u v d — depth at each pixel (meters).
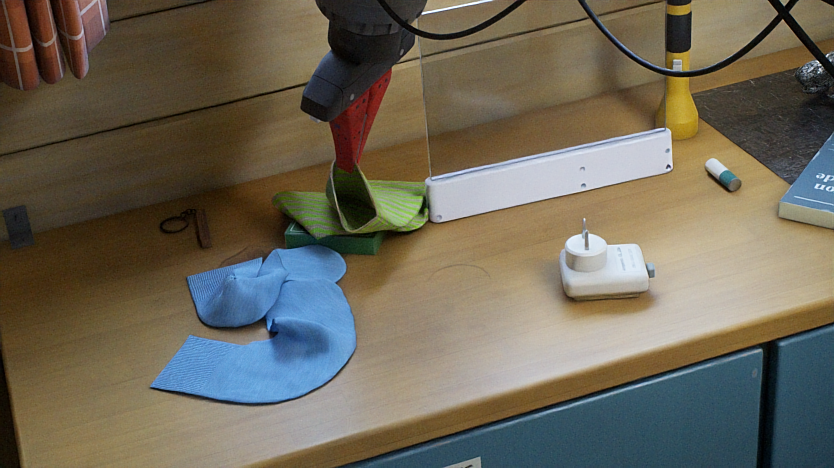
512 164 1.349
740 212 1.305
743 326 1.152
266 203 1.429
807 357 1.190
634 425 1.166
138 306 1.285
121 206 1.456
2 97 1.362
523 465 1.150
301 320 1.178
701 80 1.562
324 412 1.113
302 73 1.447
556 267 1.259
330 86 1.155
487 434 1.122
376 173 1.459
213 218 1.415
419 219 1.347
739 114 1.477
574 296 1.198
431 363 1.154
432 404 1.106
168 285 1.311
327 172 1.474
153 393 1.163
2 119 1.373
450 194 1.341
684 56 1.407
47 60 1.151
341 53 1.163
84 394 1.173
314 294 1.248
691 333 1.148
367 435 1.086
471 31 0.953
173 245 1.376
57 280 1.343
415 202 1.351
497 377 1.127
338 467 1.101
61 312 1.291
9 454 1.466
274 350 1.192
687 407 1.175
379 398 1.121
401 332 1.198
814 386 1.210
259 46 1.418
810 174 1.313
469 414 1.106
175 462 1.080
